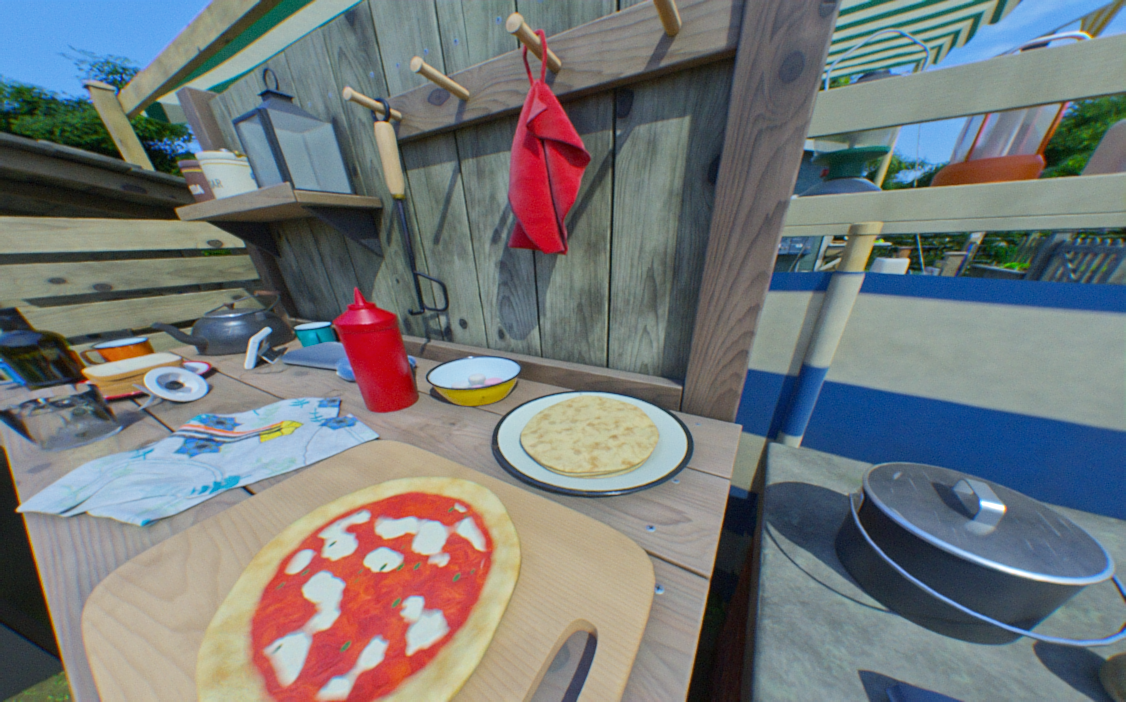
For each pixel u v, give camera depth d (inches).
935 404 18.99
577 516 11.61
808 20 10.95
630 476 13.72
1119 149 15.71
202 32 44.81
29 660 29.90
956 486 11.11
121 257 45.56
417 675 7.24
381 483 12.92
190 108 31.61
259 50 52.60
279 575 9.57
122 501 13.28
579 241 19.36
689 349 18.90
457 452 16.32
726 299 15.74
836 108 17.47
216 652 7.60
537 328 23.73
